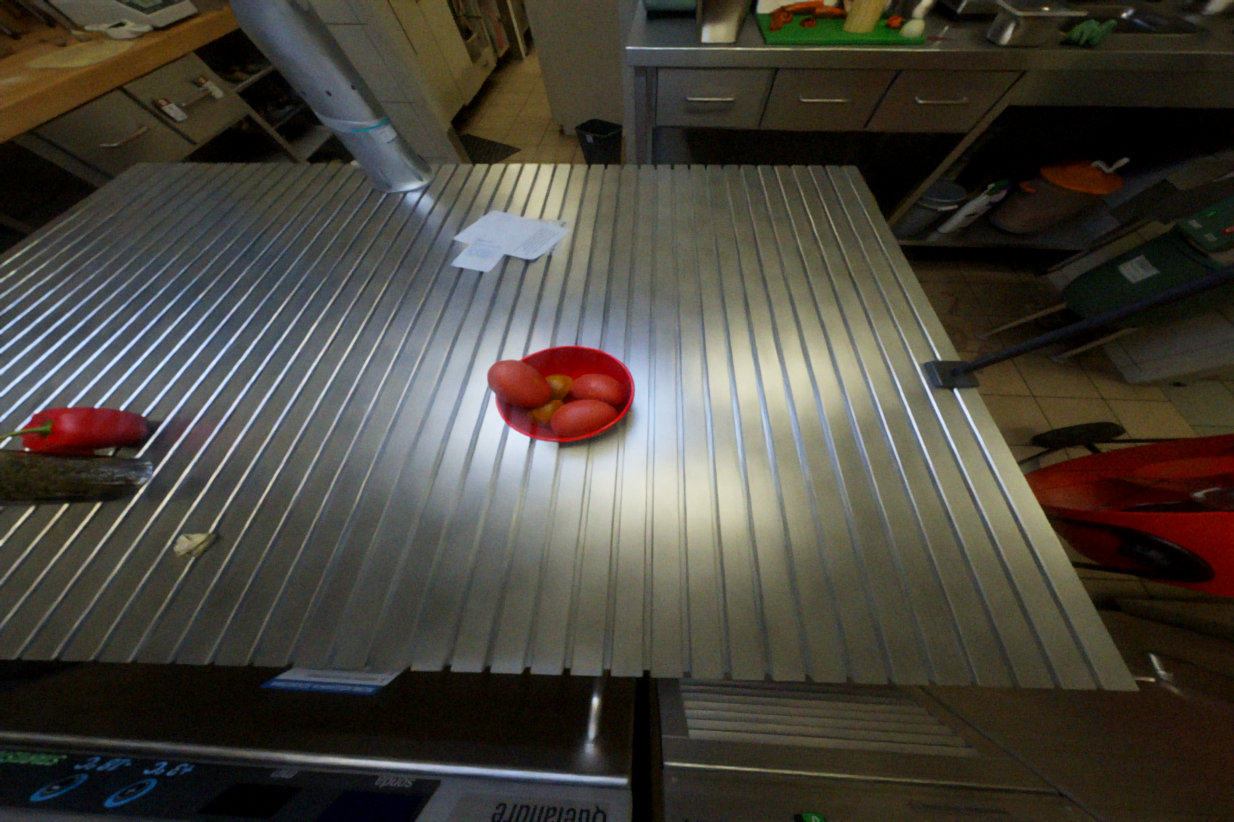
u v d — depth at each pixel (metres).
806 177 0.699
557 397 0.390
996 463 0.393
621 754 0.290
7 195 0.981
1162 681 0.511
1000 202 1.540
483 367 0.465
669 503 0.373
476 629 0.316
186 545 0.342
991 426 0.416
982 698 0.440
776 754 0.331
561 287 0.543
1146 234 1.280
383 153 0.616
